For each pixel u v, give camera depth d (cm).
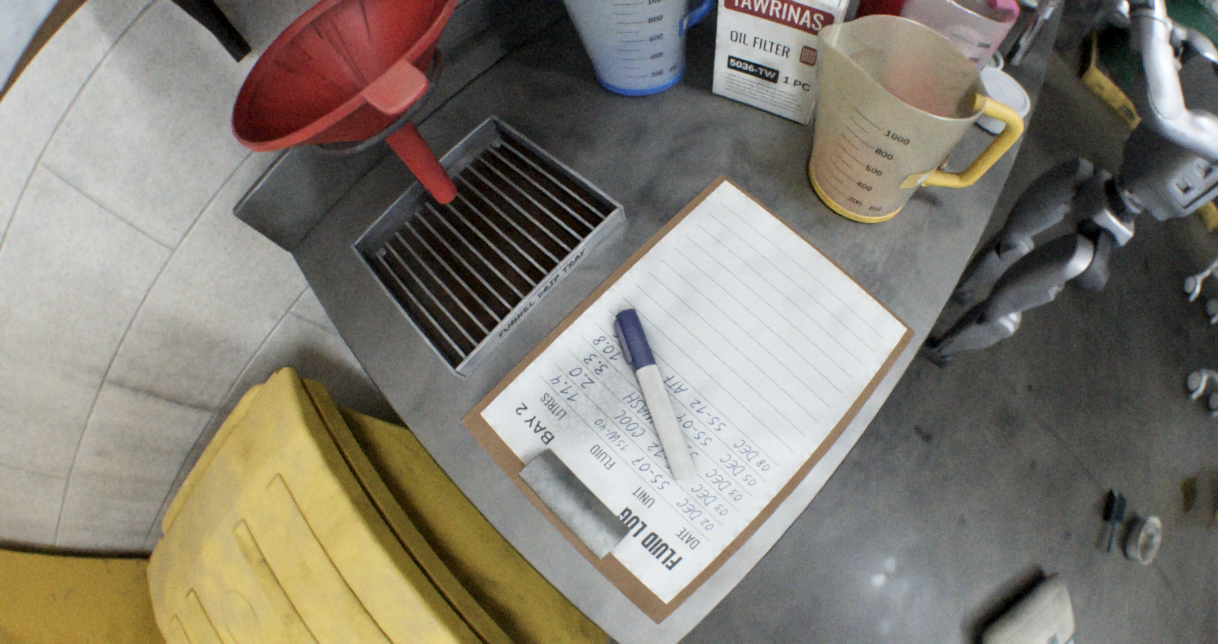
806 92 38.8
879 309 36.1
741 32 35.7
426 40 17.1
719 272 38.1
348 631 30.3
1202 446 93.0
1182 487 90.5
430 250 40.1
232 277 40.4
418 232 41.8
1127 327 116.4
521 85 47.6
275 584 31.2
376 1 21.8
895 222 39.0
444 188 32.5
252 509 34.0
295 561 32.4
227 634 29.3
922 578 102.3
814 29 31.8
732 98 44.3
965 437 113.7
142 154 23.1
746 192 40.5
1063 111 150.8
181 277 33.9
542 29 50.9
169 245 30.7
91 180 19.0
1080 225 59.6
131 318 29.6
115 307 27.0
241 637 29.4
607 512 32.5
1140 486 96.6
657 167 42.4
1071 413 110.7
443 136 46.2
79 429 25.6
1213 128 19.9
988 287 127.2
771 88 40.5
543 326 38.3
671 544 31.8
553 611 53.8
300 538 32.6
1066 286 124.5
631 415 35.0
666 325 37.1
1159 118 25.7
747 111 44.0
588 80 46.9
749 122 43.5
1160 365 109.1
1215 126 19.6
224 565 32.0
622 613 30.7
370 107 17.8
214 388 45.4
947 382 119.4
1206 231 123.8
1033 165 141.3
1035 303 72.5
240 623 29.9
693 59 47.0
